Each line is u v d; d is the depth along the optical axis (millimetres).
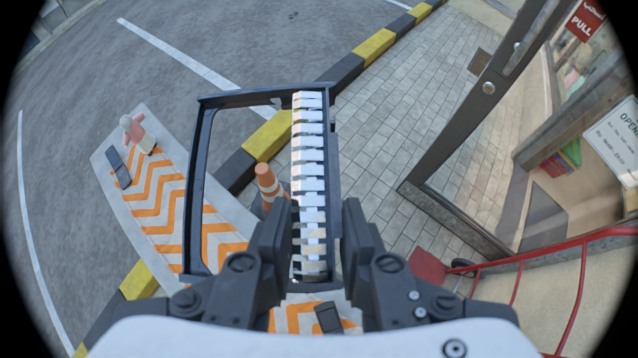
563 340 271
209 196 436
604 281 346
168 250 384
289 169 1462
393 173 1474
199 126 129
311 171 112
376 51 1848
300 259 395
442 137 854
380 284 60
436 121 1675
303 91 129
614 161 353
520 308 669
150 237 391
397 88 1802
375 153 1530
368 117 1655
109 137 492
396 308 52
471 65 2043
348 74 1684
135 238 387
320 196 110
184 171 457
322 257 104
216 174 1296
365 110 1681
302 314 353
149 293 1052
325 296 369
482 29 2522
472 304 57
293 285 99
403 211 1369
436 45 2149
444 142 864
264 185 1017
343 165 1486
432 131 1631
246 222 418
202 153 124
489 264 826
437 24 2385
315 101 123
